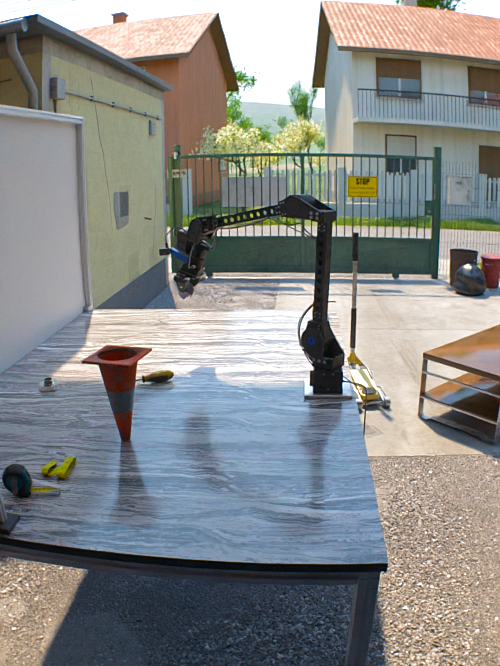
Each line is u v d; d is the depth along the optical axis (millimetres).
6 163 1868
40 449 1377
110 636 1842
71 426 1512
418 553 2300
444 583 2086
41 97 3584
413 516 2581
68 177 2459
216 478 1262
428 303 6636
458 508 2611
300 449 1389
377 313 6205
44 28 3308
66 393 1739
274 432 1482
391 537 2428
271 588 2138
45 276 2271
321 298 1672
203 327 2439
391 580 2141
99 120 4790
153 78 6084
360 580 982
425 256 7907
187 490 1212
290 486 1225
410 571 2185
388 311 6285
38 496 1165
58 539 1020
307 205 1595
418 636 1820
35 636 1801
